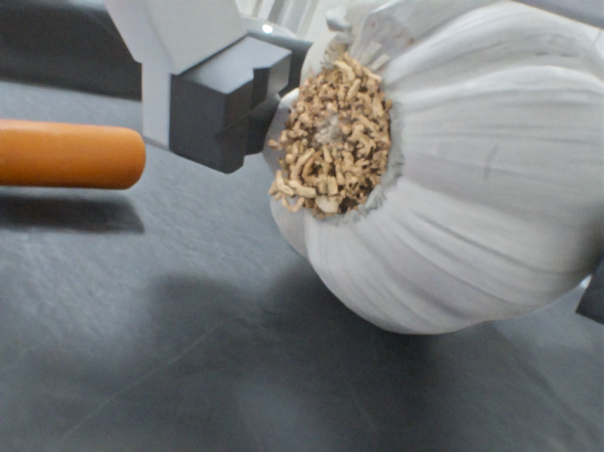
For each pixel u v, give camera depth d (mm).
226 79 118
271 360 119
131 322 117
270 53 125
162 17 114
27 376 99
